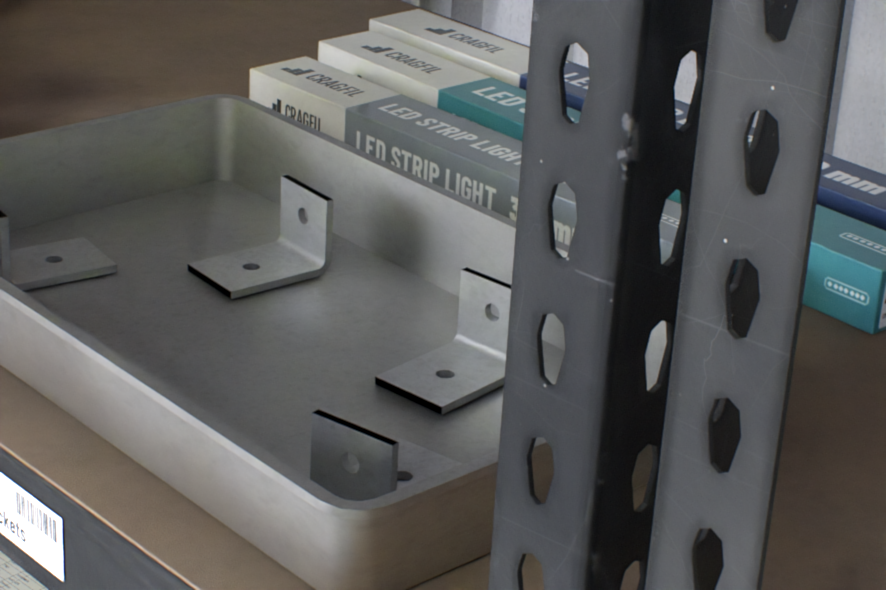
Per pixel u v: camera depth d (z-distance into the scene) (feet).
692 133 1.699
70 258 3.205
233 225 3.411
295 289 3.180
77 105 3.966
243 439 2.397
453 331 3.067
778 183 1.535
